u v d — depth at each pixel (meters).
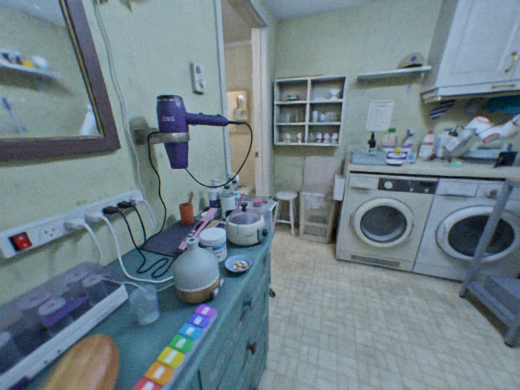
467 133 1.505
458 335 1.276
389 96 1.935
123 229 0.723
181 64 0.905
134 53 0.701
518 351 1.200
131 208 0.744
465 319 1.377
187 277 0.481
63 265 0.570
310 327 1.325
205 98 1.091
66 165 0.553
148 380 0.341
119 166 0.687
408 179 1.566
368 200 1.709
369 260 1.871
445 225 1.524
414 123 1.939
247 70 2.586
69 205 0.568
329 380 1.054
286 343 1.231
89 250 0.626
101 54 0.609
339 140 2.032
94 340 0.347
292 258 2.015
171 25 0.836
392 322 1.351
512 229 1.433
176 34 0.864
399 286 1.644
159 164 0.846
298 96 2.103
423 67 1.641
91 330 0.454
